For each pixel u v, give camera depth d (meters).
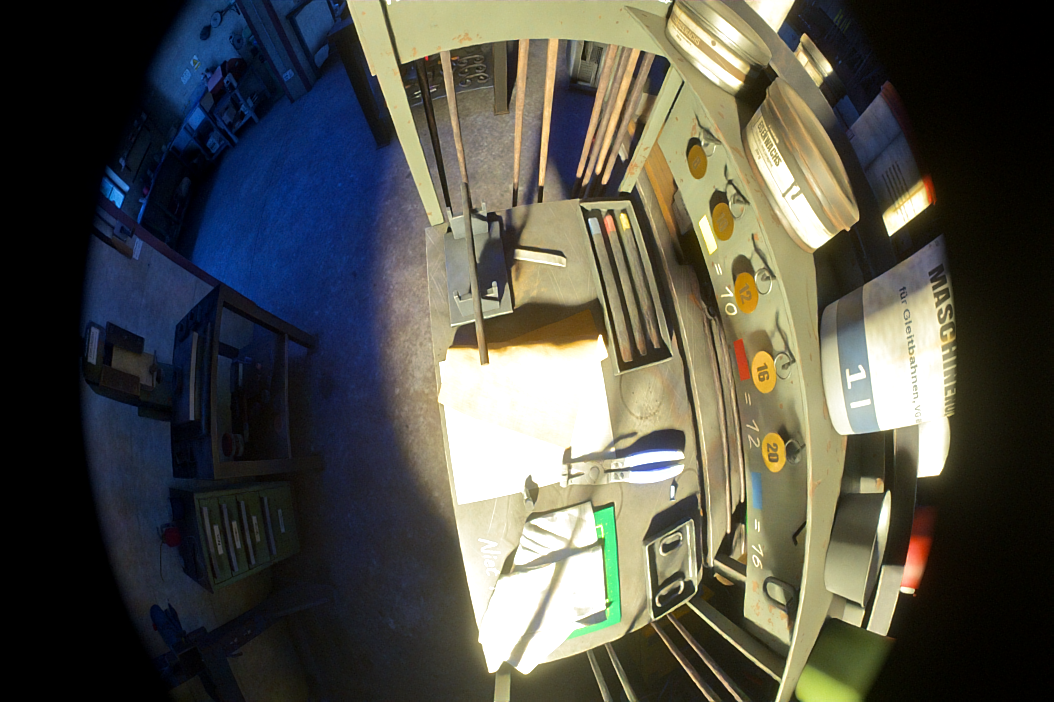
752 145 0.113
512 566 0.355
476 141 1.493
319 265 1.348
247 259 1.367
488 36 0.194
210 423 0.509
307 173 1.480
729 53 0.105
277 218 1.418
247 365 0.980
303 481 1.149
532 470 0.386
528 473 0.385
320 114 1.606
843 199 0.060
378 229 1.384
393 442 1.205
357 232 1.382
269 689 0.553
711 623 0.272
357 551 1.107
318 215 1.409
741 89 0.127
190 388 0.440
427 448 1.206
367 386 1.244
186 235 1.465
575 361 0.378
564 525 0.369
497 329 0.419
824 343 0.095
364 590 1.072
